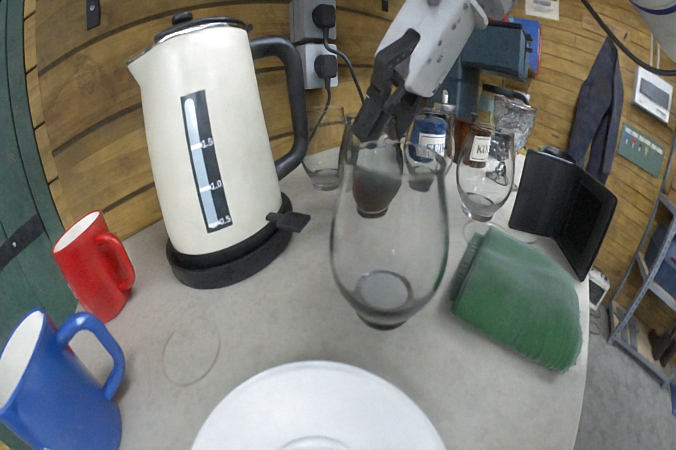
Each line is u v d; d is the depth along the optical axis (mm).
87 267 129
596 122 761
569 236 212
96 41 137
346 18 413
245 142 193
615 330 753
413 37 156
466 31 159
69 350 66
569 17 689
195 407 119
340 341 169
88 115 174
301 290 210
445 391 132
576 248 195
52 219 179
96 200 225
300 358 157
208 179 176
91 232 134
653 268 482
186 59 131
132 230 289
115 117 211
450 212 311
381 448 101
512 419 105
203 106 153
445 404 125
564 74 912
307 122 289
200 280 199
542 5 805
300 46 347
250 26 185
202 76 144
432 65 171
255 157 208
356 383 126
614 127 668
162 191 174
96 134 195
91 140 191
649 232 615
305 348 164
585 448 456
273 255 238
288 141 453
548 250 235
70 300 233
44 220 164
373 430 108
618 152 736
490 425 107
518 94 452
